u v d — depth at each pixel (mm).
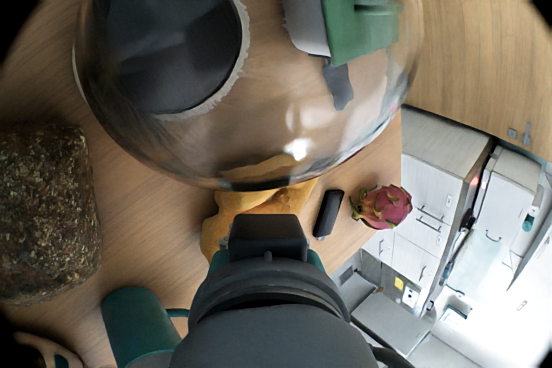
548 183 1099
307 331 75
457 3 918
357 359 68
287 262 107
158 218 255
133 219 238
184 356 71
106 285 240
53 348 180
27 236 108
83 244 155
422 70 1367
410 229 1597
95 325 243
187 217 276
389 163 485
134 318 218
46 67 134
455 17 983
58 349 186
